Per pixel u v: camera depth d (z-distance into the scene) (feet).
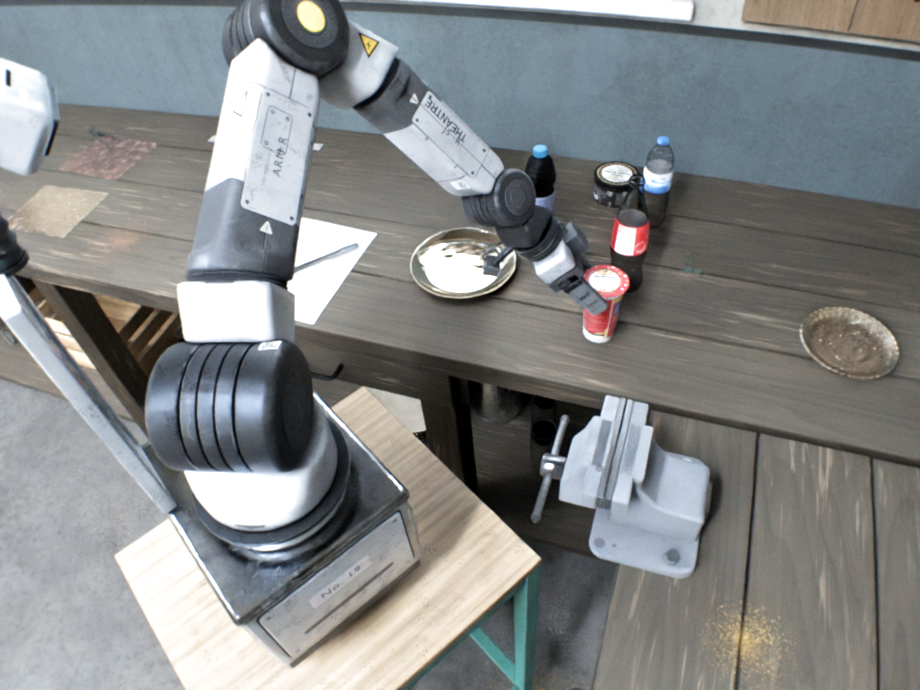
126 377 5.343
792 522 2.634
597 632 5.009
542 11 3.881
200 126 5.251
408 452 3.215
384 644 2.600
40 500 6.154
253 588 1.989
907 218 3.867
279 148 1.909
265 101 1.885
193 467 1.804
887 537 2.549
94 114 5.595
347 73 2.132
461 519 2.953
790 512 2.664
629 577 2.543
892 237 3.759
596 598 5.191
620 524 2.648
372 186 4.468
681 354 3.283
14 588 5.540
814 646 2.297
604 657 2.347
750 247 3.784
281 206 1.901
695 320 3.428
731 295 3.532
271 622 2.053
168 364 1.764
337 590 2.230
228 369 1.736
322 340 3.644
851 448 2.864
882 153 3.782
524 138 4.576
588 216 4.079
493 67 4.258
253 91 1.877
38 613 5.374
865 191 3.993
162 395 1.719
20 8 5.170
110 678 4.982
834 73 3.557
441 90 4.512
